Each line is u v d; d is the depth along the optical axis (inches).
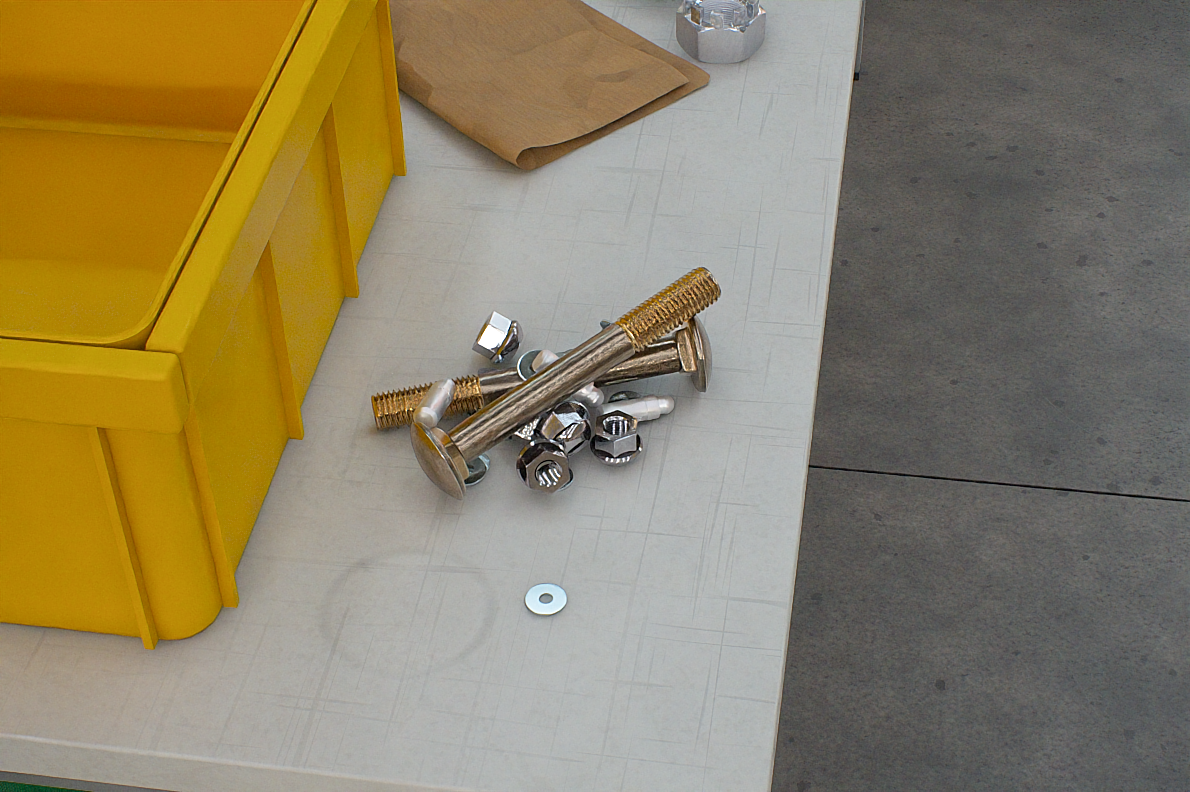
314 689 32.84
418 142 44.43
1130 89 100.23
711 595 34.16
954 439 81.63
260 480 35.51
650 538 35.20
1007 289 88.72
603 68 46.12
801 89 45.62
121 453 30.63
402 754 31.80
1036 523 77.98
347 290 40.06
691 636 33.49
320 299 38.33
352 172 39.83
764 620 33.71
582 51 46.76
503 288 40.52
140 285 40.50
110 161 43.77
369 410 37.88
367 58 40.20
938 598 75.20
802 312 39.72
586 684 32.77
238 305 33.42
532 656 33.25
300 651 33.46
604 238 41.67
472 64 45.57
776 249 41.24
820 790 68.78
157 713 32.55
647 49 46.87
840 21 47.75
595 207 42.48
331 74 35.45
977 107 99.38
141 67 43.49
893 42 104.01
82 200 42.72
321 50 34.88
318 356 38.55
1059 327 86.70
